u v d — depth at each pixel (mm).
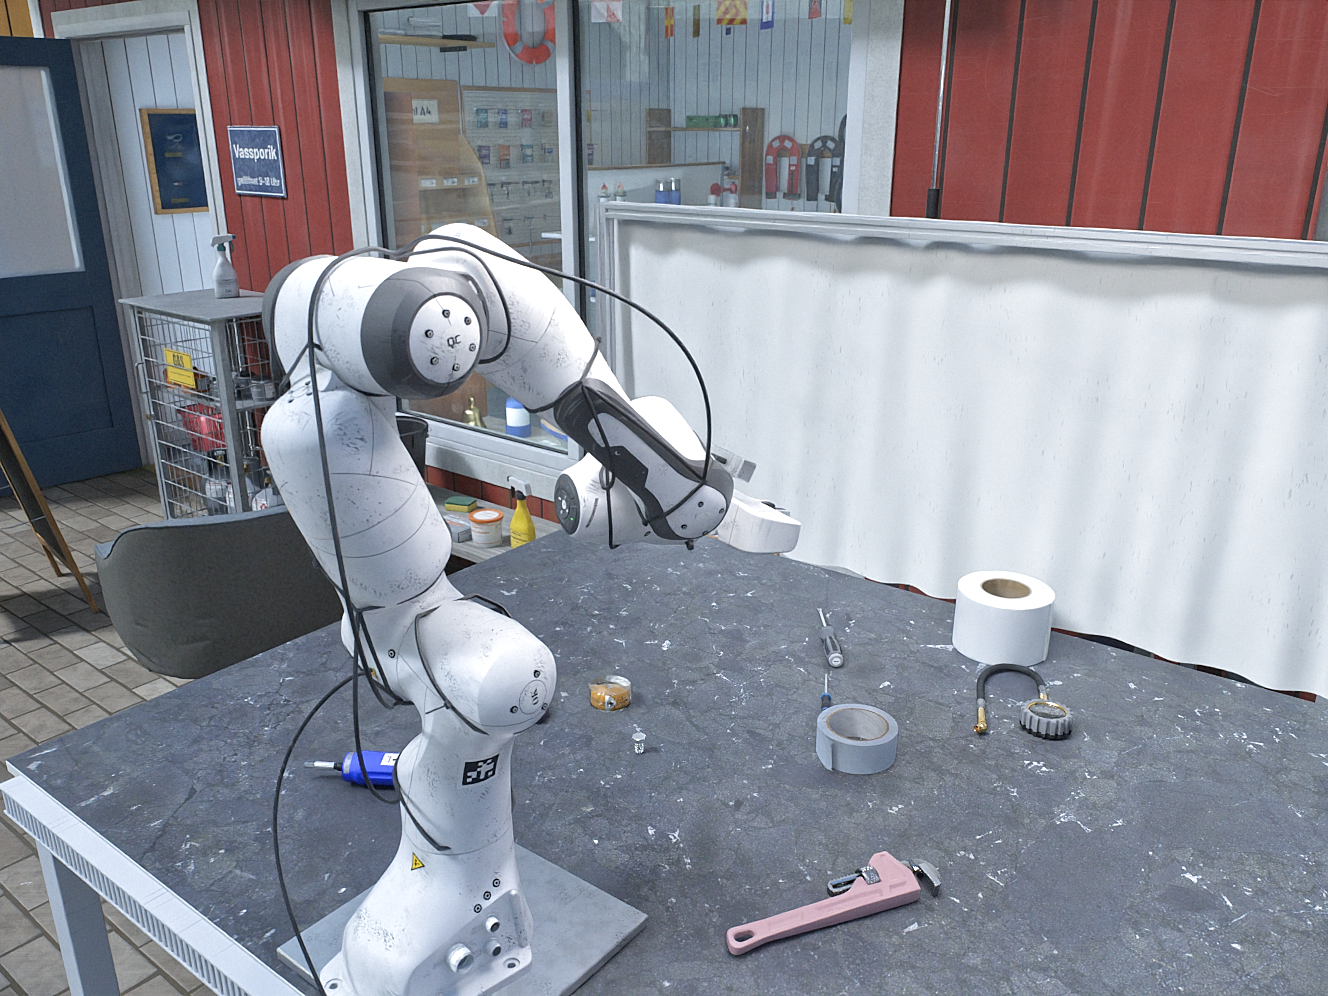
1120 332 1680
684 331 2180
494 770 1028
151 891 1225
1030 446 1800
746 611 1922
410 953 1017
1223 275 1559
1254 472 1610
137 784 1418
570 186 3206
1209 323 1584
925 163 2499
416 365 811
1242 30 2039
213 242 4184
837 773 1444
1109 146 2239
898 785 1418
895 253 1868
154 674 3478
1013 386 1795
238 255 4458
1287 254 1470
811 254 1968
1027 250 1720
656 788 1411
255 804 1377
